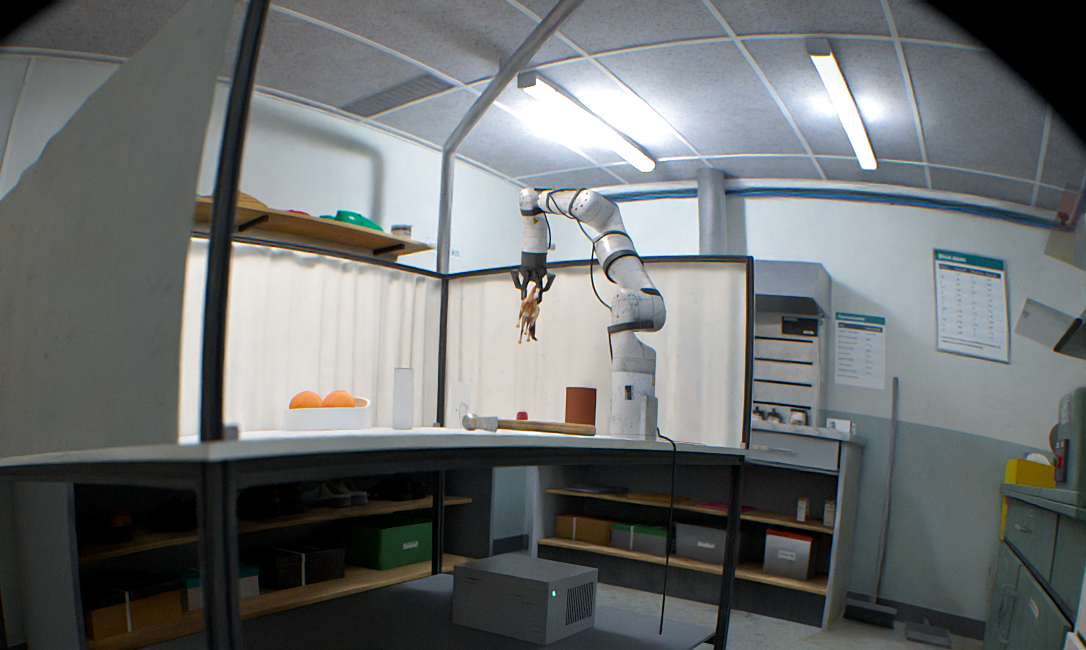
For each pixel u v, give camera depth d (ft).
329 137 8.581
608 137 8.813
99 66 5.282
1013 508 6.504
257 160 7.802
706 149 9.170
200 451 2.105
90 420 2.596
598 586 12.086
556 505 13.177
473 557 10.923
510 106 8.292
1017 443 8.791
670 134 8.791
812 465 9.426
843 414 10.632
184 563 8.726
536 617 6.275
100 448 2.553
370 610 7.227
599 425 7.358
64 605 5.897
